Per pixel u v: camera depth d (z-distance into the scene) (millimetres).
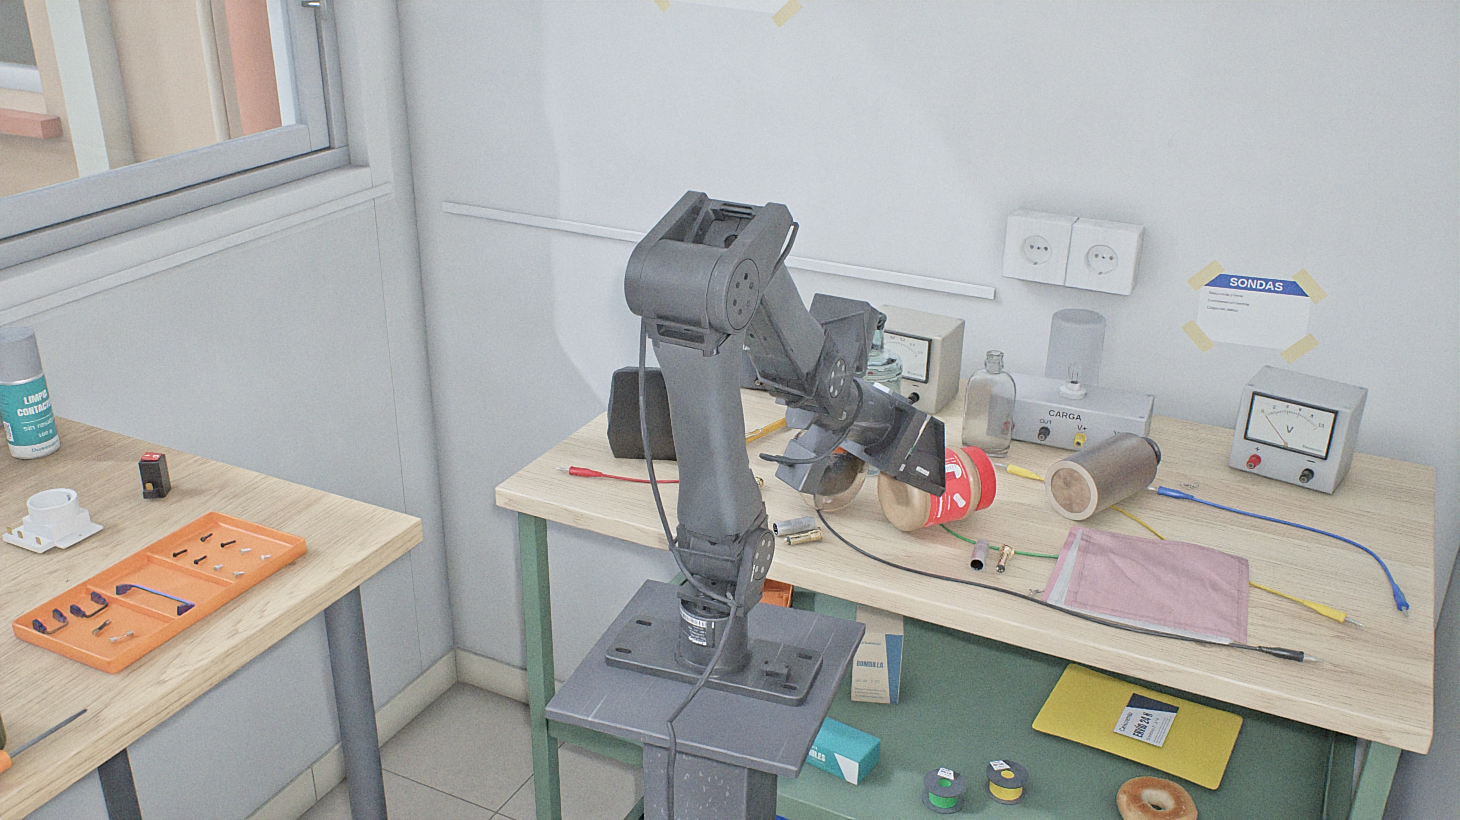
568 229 2074
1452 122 1476
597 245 2068
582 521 1475
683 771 1180
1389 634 1258
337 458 2155
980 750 1639
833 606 1938
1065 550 1382
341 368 2120
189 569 1268
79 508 1348
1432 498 1516
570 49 1958
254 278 1912
